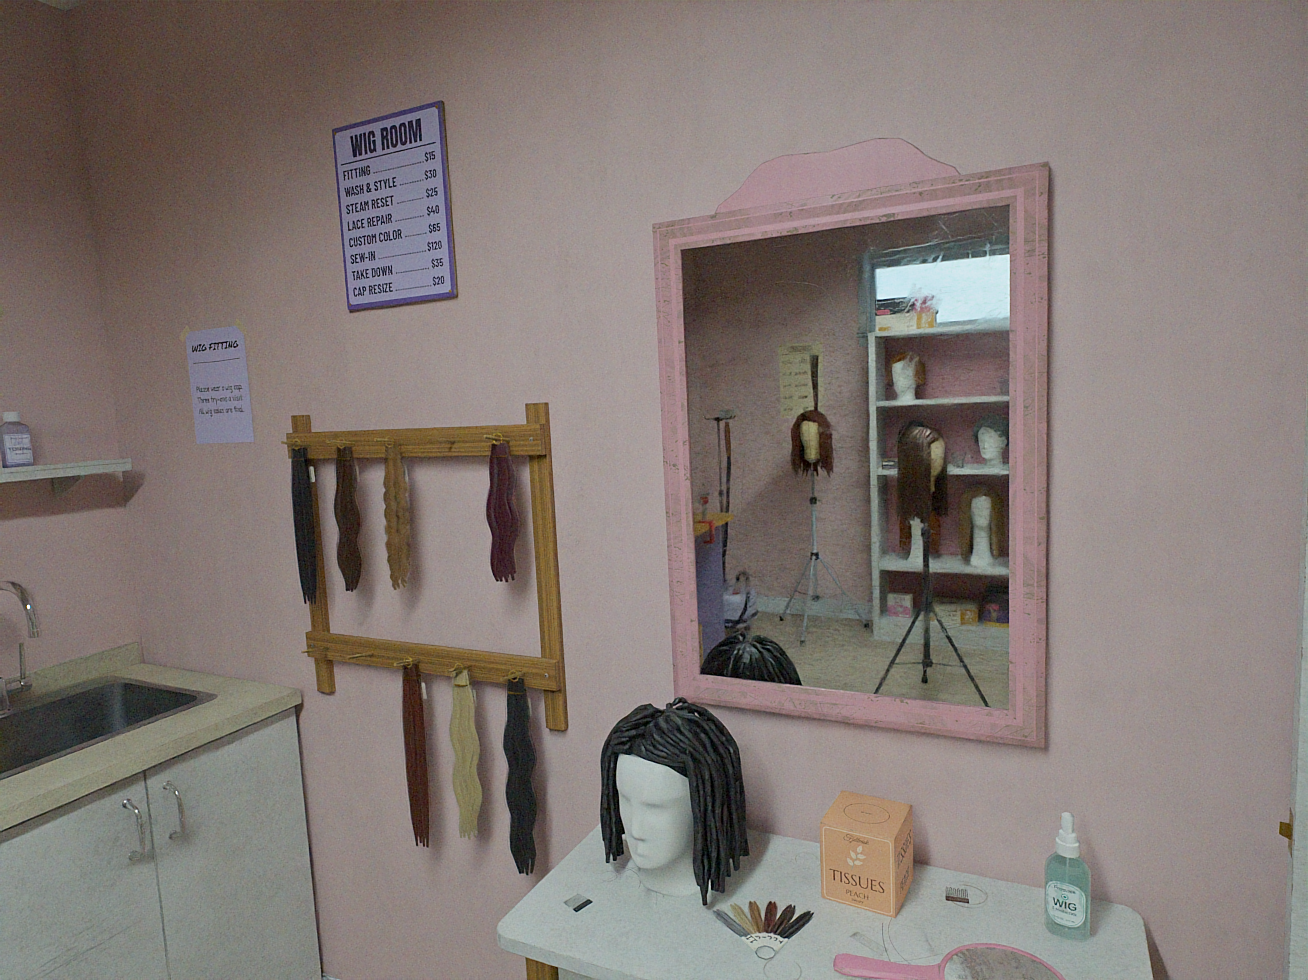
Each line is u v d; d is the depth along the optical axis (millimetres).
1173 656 1159
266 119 1818
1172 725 1170
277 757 1939
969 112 1192
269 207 1847
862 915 1218
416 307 1693
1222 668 1135
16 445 1908
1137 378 1138
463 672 1668
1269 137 1042
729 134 1355
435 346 1683
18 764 1888
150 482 2164
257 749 1890
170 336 2056
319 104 1744
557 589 1608
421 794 1742
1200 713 1153
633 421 1499
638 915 1244
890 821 1243
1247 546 1105
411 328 1706
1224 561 1119
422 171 1630
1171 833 1188
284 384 1894
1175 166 1090
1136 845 1210
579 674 1621
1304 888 1015
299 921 1998
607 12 1425
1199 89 1068
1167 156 1092
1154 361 1127
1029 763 1263
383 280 1708
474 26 1549
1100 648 1200
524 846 1633
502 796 1749
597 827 1507
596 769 1631
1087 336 1159
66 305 2089
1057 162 1150
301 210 1804
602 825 1355
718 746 1275
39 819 1484
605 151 1459
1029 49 1149
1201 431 1112
